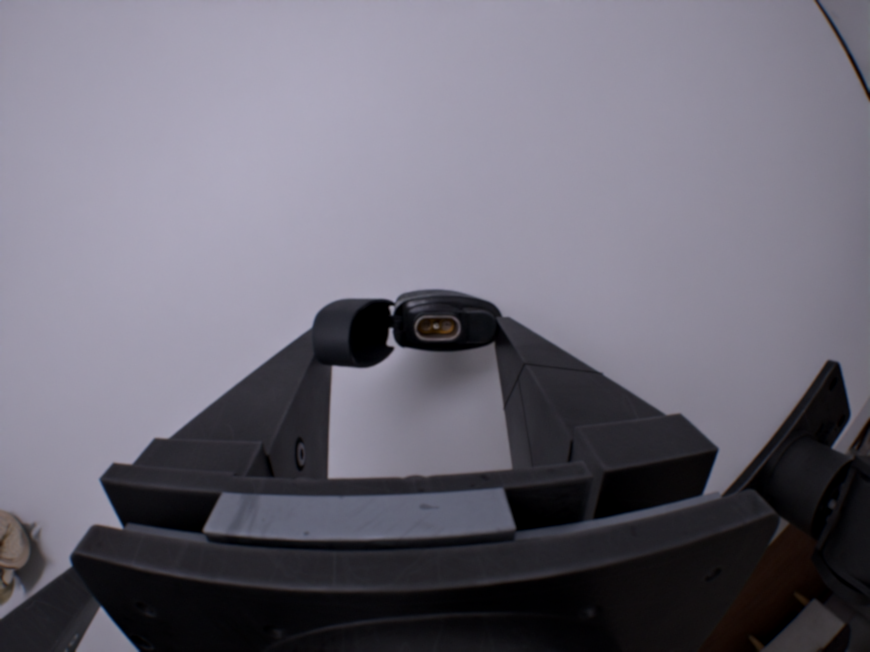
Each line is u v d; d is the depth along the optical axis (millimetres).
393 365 208
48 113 161
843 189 226
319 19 177
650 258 214
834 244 230
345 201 194
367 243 198
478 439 218
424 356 209
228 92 178
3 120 154
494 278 207
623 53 196
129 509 52
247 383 98
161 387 196
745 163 213
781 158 215
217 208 187
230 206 188
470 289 206
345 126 188
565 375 102
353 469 213
